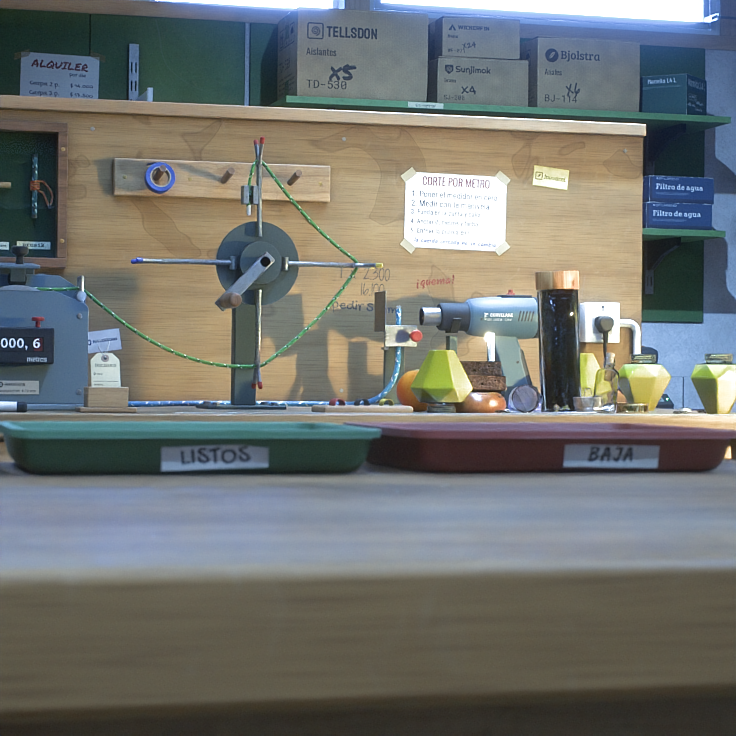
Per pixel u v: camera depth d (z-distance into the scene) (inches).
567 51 216.96
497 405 132.40
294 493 32.68
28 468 37.80
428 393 129.22
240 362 137.87
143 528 25.31
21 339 127.67
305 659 20.94
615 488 34.97
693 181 222.30
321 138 153.56
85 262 148.69
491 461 39.37
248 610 20.78
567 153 158.95
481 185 156.96
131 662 20.45
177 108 150.10
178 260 132.72
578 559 21.90
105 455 37.41
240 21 218.73
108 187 149.16
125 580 20.45
